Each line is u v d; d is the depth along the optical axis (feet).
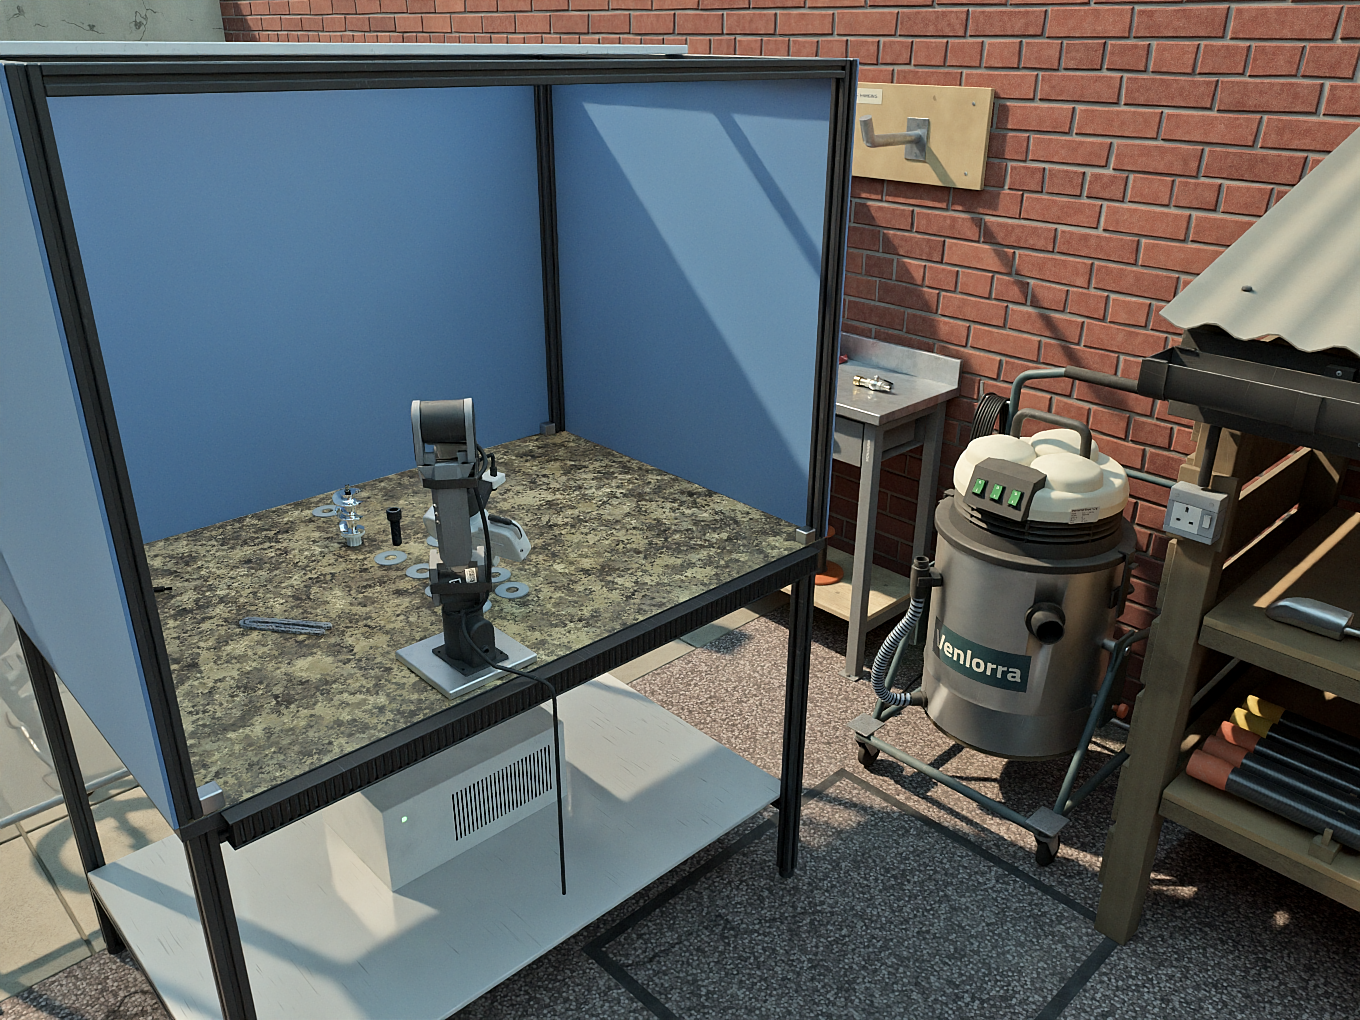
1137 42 8.324
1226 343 5.757
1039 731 8.323
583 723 8.689
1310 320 5.531
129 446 6.610
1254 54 7.769
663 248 7.432
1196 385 5.489
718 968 7.358
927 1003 7.109
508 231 8.051
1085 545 7.799
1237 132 7.989
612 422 8.403
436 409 4.851
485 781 7.243
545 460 8.279
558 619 6.021
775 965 7.387
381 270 7.429
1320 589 6.824
